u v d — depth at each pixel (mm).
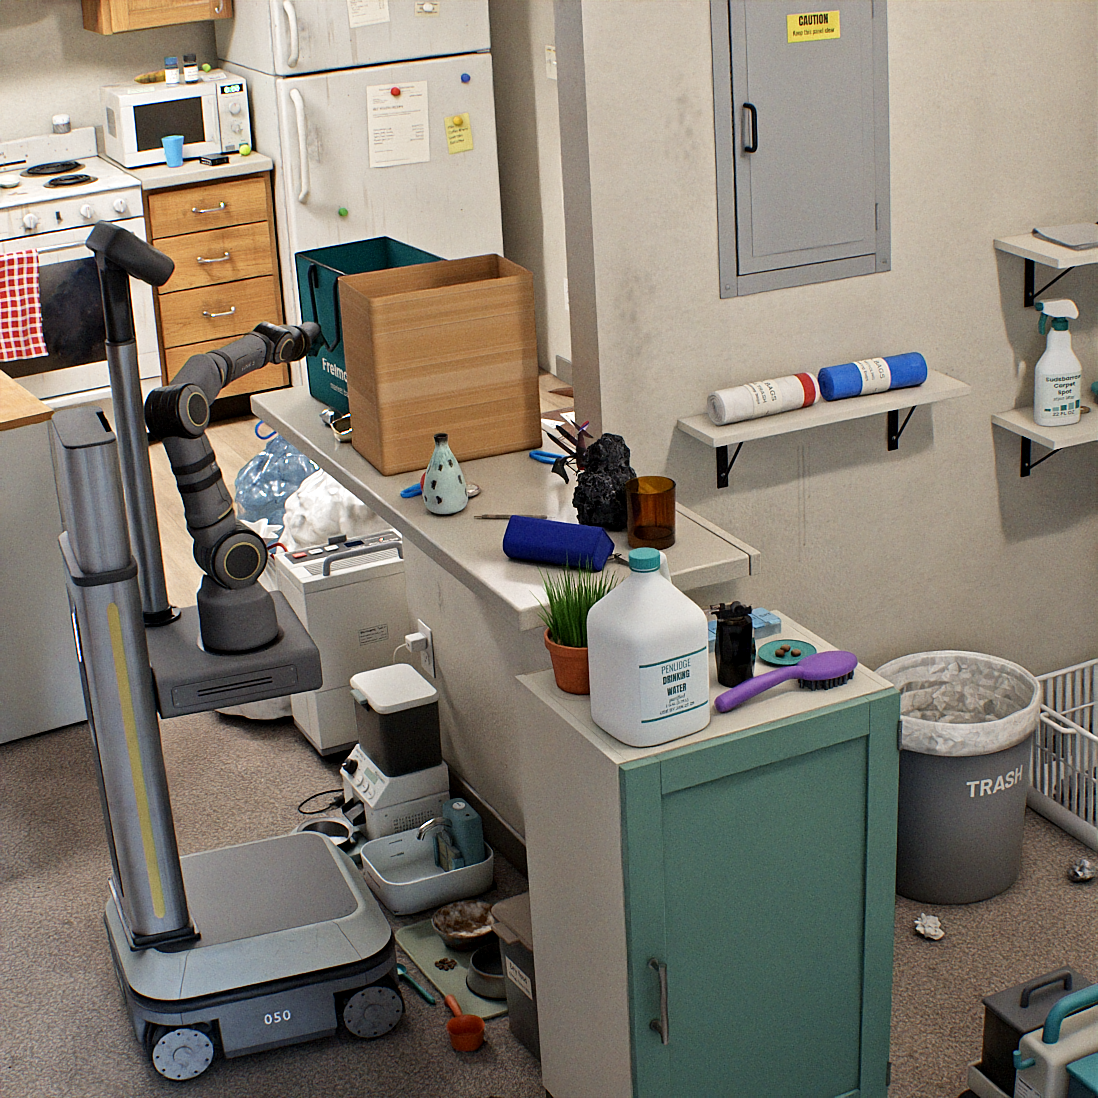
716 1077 3066
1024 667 4257
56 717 4800
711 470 3738
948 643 4136
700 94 3474
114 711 3294
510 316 3630
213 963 3443
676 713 2836
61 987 3782
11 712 4734
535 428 3724
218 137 6728
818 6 3507
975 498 4043
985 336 3923
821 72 3554
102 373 6611
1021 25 3725
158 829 3395
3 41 6726
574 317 3611
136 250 3260
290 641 3432
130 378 3369
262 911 3555
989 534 4091
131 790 3353
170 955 3432
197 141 6710
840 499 3892
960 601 4114
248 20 6638
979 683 4033
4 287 6307
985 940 3784
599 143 3420
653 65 3416
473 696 4172
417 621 4389
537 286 7268
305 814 4387
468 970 3749
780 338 3711
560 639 2981
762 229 3606
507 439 3710
